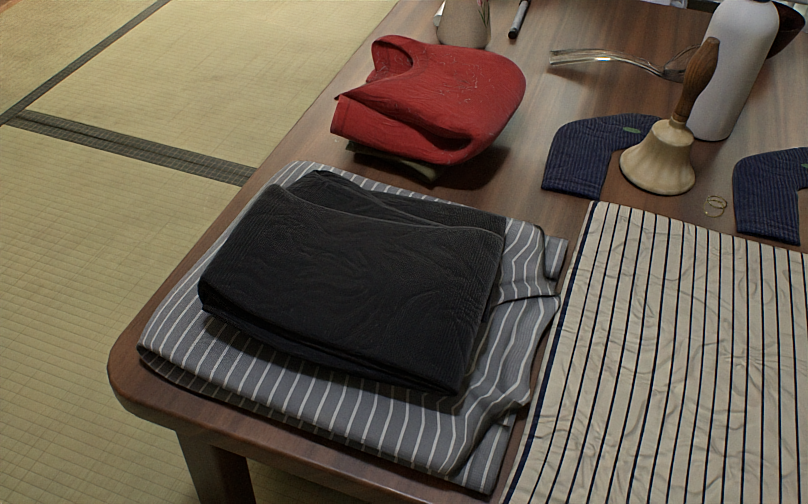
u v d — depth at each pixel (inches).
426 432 20.44
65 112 57.39
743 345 23.59
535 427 21.08
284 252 22.92
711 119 31.75
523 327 23.89
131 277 44.51
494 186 29.88
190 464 27.44
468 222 25.70
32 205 49.16
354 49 65.77
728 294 25.24
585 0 42.98
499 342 23.42
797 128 33.67
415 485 20.17
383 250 23.50
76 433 36.55
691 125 32.41
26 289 43.57
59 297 43.17
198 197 50.17
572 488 19.62
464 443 20.34
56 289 43.63
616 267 25.88
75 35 66.61
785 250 27.05
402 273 22.66
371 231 24.24
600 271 25.71
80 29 67.47
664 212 28.97
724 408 21.79
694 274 25.86
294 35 67.43
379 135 29.33
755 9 28.64
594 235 27.07
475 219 25.85
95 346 40.59
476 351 23.13
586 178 30.12
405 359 20.73
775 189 29.93
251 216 23.23
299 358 21.34
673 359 23.12
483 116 28.77
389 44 32.95
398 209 26.22
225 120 57.05
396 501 20.15
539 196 29.49
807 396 22.18
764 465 20.42
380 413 20.81
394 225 24.64
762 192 29.79
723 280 25.72
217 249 25.17
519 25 39.61
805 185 30.33
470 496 19.97
